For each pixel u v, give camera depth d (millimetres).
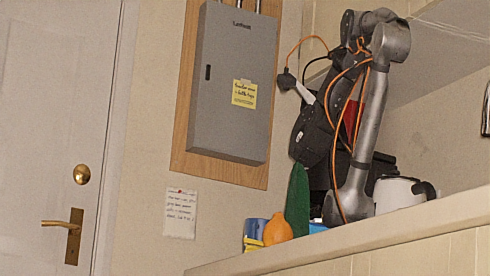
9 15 3114
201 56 3241
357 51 2386
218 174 3282
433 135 2757
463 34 2379
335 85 2450
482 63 2542
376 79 2243
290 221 2444
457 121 2654
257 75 3298
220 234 3264
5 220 3018
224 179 3287
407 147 2882
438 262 1578
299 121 2483
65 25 3176
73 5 3196
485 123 2007
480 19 2284
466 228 1524
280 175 3377
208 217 3257
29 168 3069
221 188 3289
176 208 3220
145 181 3195
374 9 2492
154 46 3276
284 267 2126
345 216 2313
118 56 3216
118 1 3255
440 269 1569
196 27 3332
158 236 3184
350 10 2431
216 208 3272
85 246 3093
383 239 1691
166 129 3248
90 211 3116
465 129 2612
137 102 3225
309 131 2446
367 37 2425
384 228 1683
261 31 3328
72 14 3190
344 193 2315
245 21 3312
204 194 3264
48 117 3115
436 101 2770
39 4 3155
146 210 3182
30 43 3129
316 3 2864
